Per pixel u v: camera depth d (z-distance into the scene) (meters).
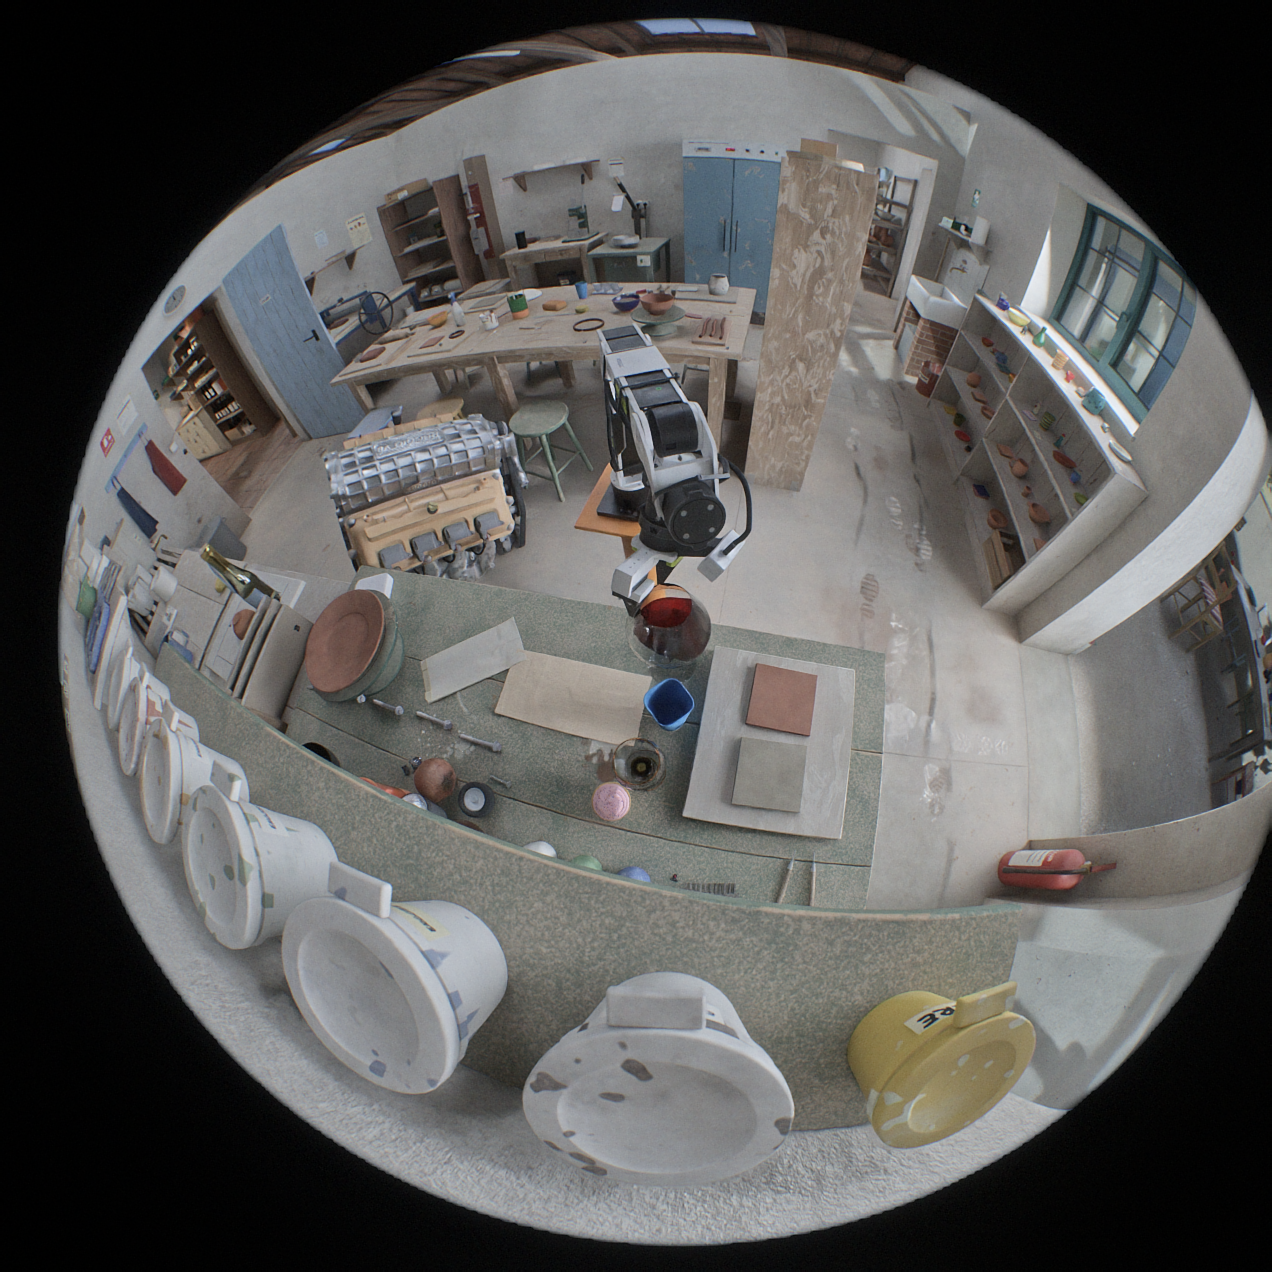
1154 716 1.436
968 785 1.407
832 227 0.878
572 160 1.923
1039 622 1.543
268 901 0.130
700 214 2.202
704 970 0.202
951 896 1.209
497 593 0.792
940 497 2.113
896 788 1.426
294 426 2.514
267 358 1.739
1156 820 1.152
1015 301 1.465
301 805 0.238
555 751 0.654
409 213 2.301
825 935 0.209
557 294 1.923
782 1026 0.181
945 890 1.224
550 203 2.485
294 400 2.222
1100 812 1.262
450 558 1.552
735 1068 0.101
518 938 0.210
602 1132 0.083
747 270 2.622
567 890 0.226
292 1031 0.087
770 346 1.388
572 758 0.649
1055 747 1.437
